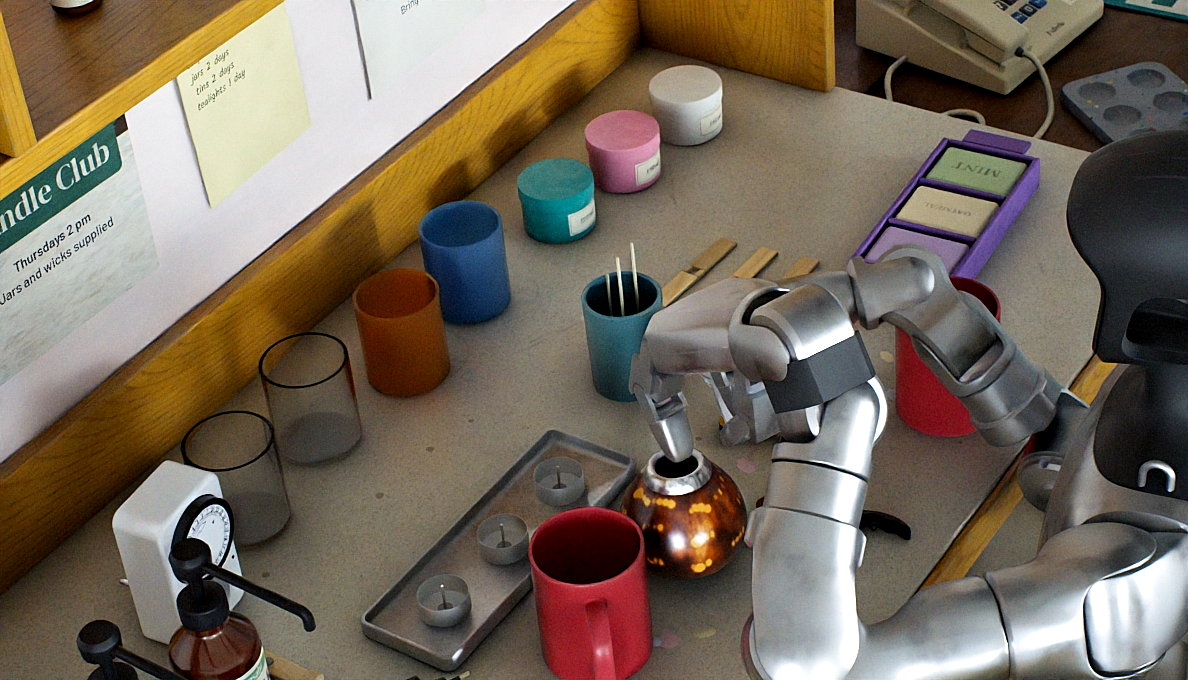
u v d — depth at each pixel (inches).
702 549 62.94
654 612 63.83
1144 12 100.25
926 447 68.47
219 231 71.65
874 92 97.00
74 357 67.61
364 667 63.10
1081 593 50.25
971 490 66.75
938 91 96.61
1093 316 72.90
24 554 67.12
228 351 72.58
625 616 60.49
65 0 55.47
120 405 68.87
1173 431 53.21
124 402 68.98
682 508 62.74
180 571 56.21
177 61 54.40
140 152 67.49
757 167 81.60
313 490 69.40
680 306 55.10
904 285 63.47
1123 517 52.63
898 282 63.49
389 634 63.18
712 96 82.20
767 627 50.23
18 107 50.20
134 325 69.49
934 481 67.21
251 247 73.25
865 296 63.57
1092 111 93.32
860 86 97.49
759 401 54.55
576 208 78.11
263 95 71.28
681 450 57.13
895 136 82.44
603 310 71.82
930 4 96.21
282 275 73.83
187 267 70.83
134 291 69.04
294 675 60.31
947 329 63.25
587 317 70.12
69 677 63.82
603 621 59.06
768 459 68.68
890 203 79.03
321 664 63.35
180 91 67.95
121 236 67.57
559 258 78.13
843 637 50.21
